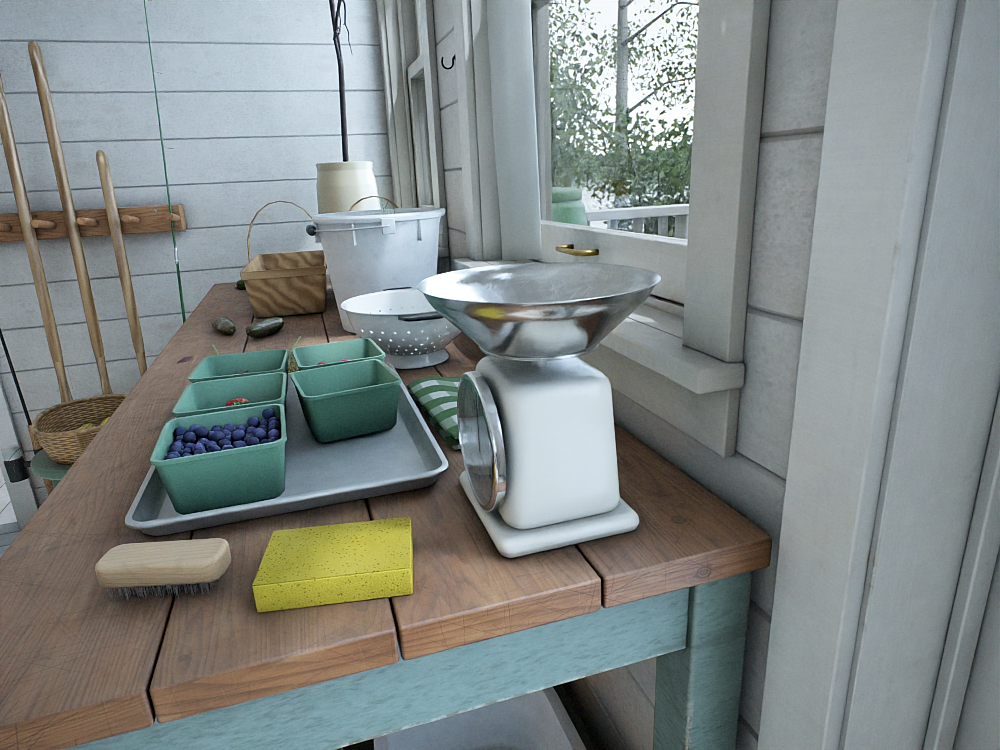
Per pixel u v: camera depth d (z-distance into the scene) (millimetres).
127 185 1993
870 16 378
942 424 430
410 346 1001
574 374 515
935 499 450
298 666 422
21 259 1963
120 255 1923
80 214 1899
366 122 2153
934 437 431
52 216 1879
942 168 368
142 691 394
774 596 534
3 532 2160
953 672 499
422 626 443
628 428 789
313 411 722
